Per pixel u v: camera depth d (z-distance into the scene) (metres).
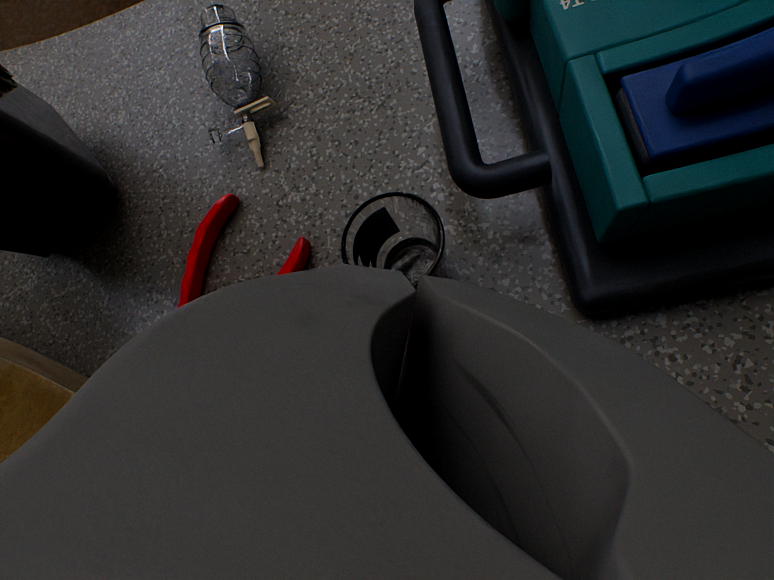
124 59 0.360
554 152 0.218
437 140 0.262
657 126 0.161
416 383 0.086
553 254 0.228
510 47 0.239
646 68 0.174
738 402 0.191
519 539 0.054
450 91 0.207
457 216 0.247
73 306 0.312
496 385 0.063
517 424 0.058
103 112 0.352
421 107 0.270
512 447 0.059
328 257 0.264
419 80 0.275
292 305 0.055
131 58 0.358
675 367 0.201
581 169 0.199
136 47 0.359
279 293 0.059
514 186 0.192
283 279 0.069
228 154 0.304
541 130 0.223
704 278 0.187
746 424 0.188
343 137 0.281
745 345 0.195
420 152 0.263
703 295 0.204
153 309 0.291
